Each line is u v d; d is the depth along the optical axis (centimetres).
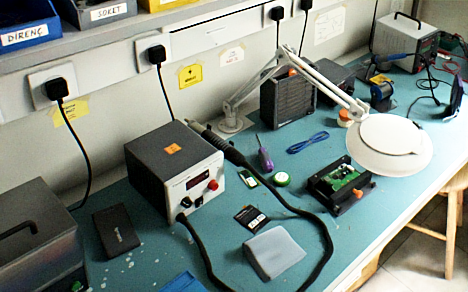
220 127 134.7
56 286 82.5
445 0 215.5
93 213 103.4
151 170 101.4
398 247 206.6
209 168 106.1
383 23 174.0
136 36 106.1
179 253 98.1
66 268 82.7
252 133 134.5
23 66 70.0
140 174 105.7
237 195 113.5
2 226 79.8
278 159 125.9
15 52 70.0
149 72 116.0
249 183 116.8
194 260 97.0
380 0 186.4
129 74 108.2
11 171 98.8
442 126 145.4
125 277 92.4
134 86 114.2
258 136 133.5
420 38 164.6
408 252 204.8
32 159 101.3
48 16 76.0
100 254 96.3
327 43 169.5
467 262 202.9
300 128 138.4
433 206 229.6
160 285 91.6
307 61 139.6
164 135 111.7
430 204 230.6
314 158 127.5
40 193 86.8
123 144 117.9
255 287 92.9
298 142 132.8
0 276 73.5
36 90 92.5
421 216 223.4
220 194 113.3
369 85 162.1
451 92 153.9
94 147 111.9
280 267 96.6
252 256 98.3
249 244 98.6
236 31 128.8
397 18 178.6
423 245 208.7
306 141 132.1
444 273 197.1
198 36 119.4
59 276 82.5
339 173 118.7
